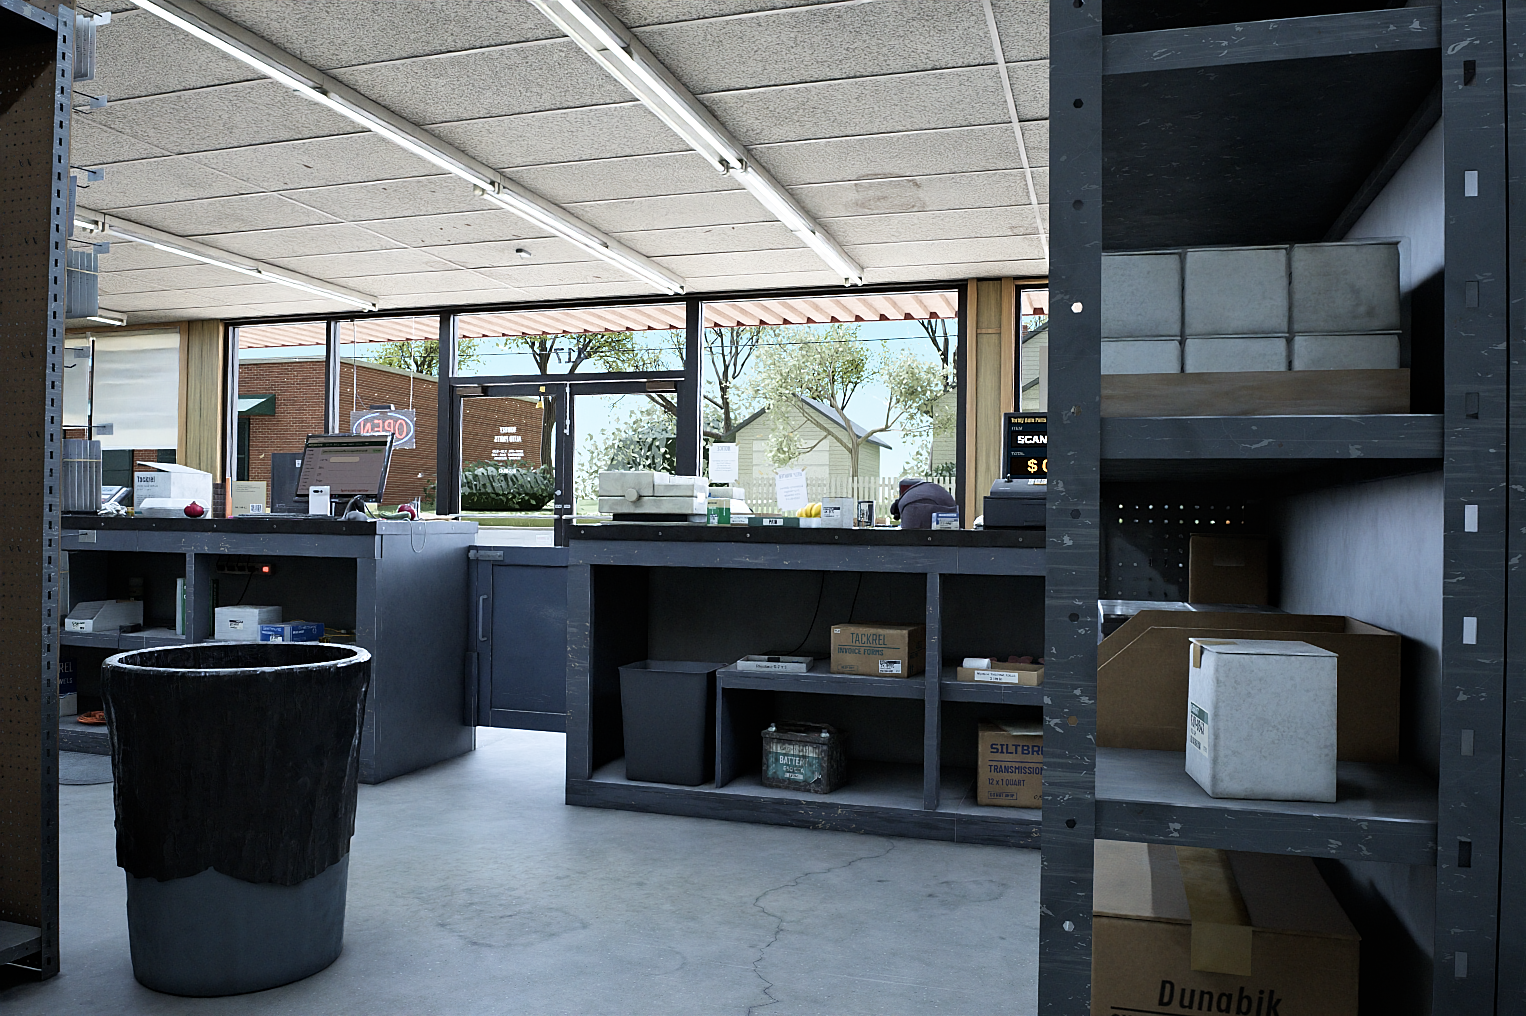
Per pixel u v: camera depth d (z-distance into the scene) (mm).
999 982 2489
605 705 4278
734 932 2781
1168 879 1046
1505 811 743
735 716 4036
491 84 4184
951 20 3600
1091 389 826
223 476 9291
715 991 2426
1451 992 751
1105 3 1070
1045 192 5468
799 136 4729
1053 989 830
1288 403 872
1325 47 783
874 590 4387
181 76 4101
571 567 4007
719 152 4777
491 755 4819
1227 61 803
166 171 5257
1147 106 962
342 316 8954
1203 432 806
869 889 3123
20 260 2468
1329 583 1345
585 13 3459
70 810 3773
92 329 9668
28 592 2450
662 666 4213
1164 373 900
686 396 8073
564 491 8390
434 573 4622
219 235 6469
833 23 3640
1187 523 1954
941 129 4605
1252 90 920
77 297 2521
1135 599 1979
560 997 2381
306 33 3736
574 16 3480
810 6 3510
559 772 4519
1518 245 743
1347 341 864
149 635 4675
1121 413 910
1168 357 904
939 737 3676
